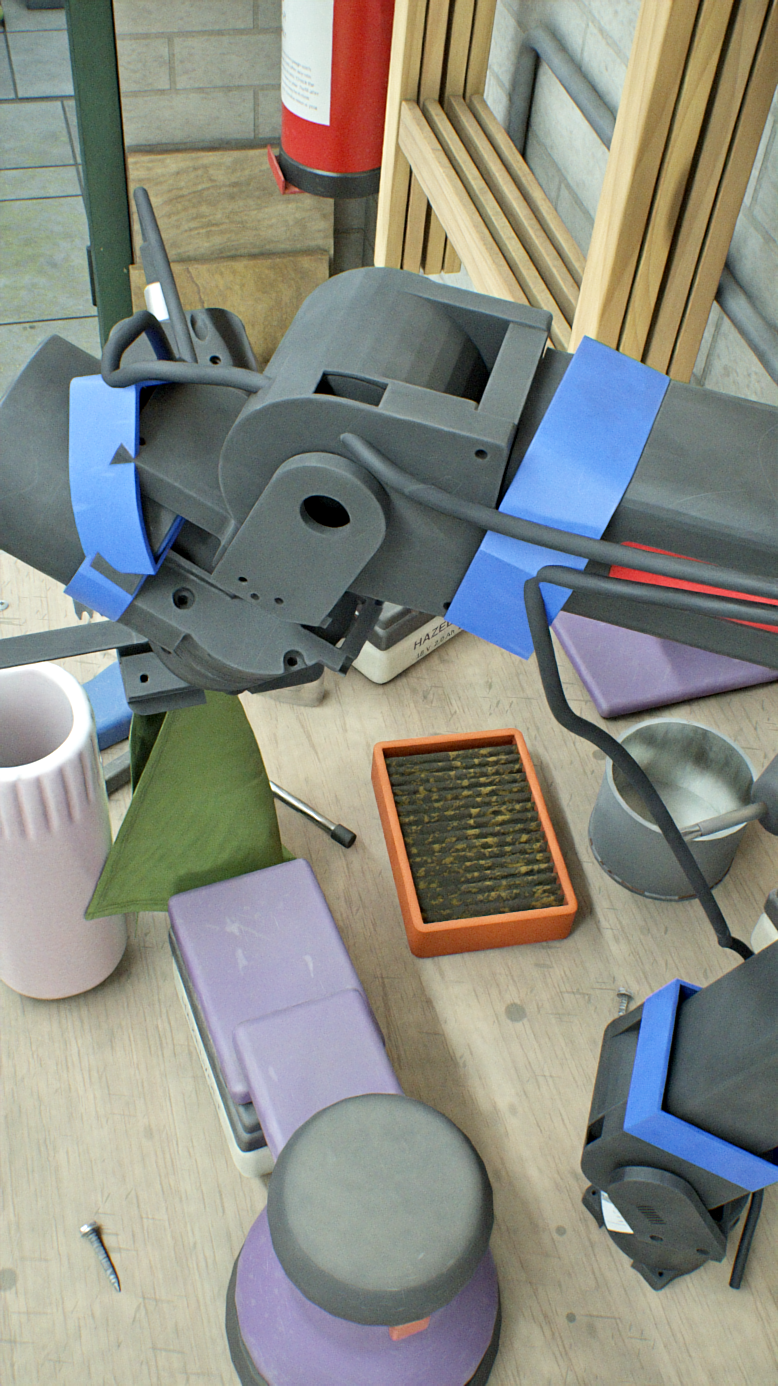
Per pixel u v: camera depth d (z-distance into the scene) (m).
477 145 1.324
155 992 0.721
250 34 1.817
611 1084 0.574
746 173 0.927
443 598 0.359
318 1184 0.516
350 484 0.330
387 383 0.328
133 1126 0.672
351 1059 0.583
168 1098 0.683
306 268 2.029
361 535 0.341
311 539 0.346
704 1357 0.621
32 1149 0.661
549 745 0.850
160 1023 0.709
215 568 0.368
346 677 0.875
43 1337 0.607
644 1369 0.616
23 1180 0.651
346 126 1.647
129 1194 0.651
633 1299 0.635
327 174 1.691
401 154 1.414
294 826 0.797
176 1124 0.675
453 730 0.853
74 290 2.706
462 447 0.322
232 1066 0.597
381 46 1.590
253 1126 0.599
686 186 0.932
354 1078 0.578
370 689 0.870
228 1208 0.650
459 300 0.354
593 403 0.337
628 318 0.987
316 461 0.329
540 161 1.362
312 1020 0.594
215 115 1.886
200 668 0.441
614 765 0.799
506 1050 0.713
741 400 0.350
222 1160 0.664
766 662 0.352
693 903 0.781
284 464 0.335
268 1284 0.579
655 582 0.343
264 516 0.345
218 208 1.956
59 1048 0.696
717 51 0.849
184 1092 0.686
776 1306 0.638
